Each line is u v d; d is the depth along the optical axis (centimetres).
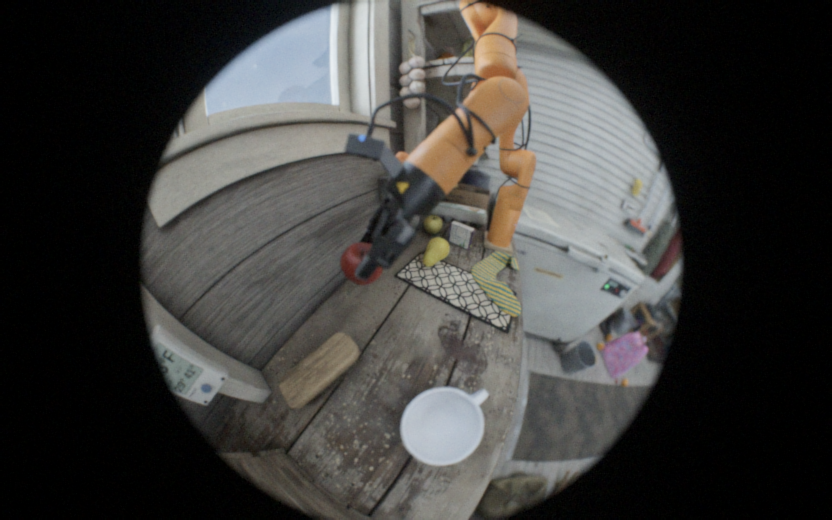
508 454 36.1
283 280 24.3
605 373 48.1
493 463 8.3
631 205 37.1
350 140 11.8
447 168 14.9
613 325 76.9
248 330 17.6
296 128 15.0
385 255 19.0
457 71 19.7
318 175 24.4
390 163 15.2
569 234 50.1
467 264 42.9
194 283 8.2
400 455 11.0
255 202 15.5
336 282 39.2
